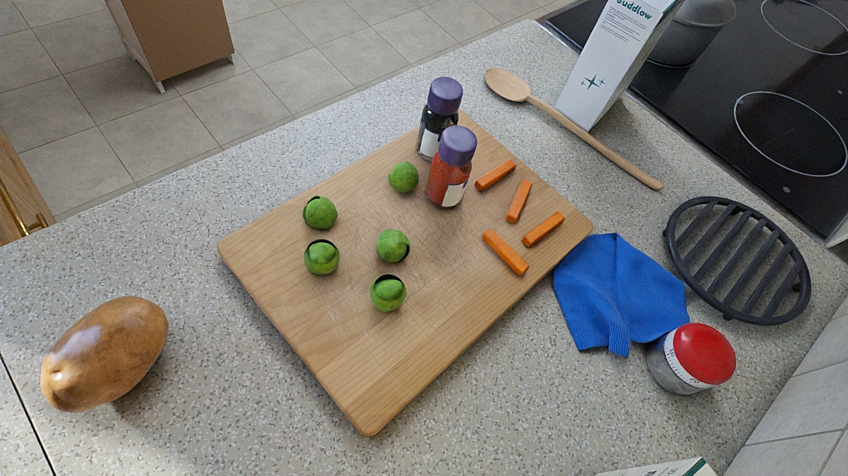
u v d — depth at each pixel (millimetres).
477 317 476
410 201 538
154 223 500
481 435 438
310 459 407
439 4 2331
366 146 599
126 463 386
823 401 430
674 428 470
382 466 413
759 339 538
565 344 499
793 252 592
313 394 435
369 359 437
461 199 550
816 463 365
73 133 1620
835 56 876
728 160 687
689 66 794
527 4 2446
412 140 587
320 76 1945
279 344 454
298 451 409
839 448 361
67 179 1526
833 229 645
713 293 540
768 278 563
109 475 381
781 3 951
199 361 435
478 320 474
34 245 469
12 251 463
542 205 564
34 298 443
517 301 508
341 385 422
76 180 1529
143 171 1584
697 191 646
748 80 798
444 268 499
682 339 456
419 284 485
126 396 412
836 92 816
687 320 532
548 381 475
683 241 574
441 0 2351
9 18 1848
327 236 498
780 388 510
